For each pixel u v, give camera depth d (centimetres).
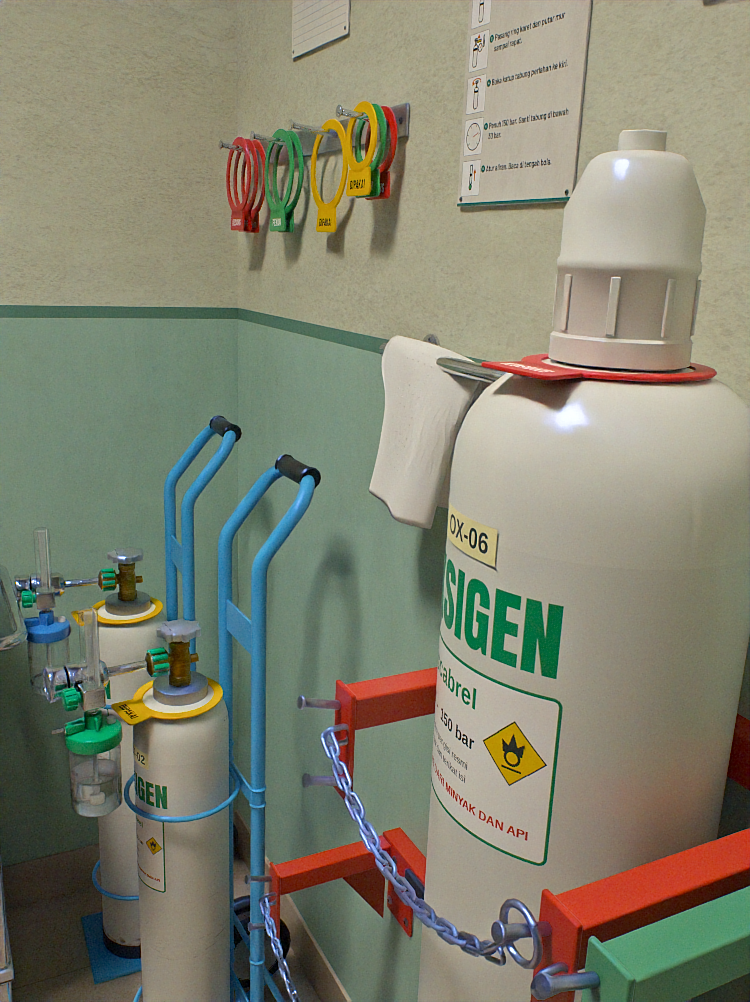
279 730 179.3
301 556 160.6
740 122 69.9
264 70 156.5
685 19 73.8
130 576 161.8
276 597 174.2
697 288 58.7
